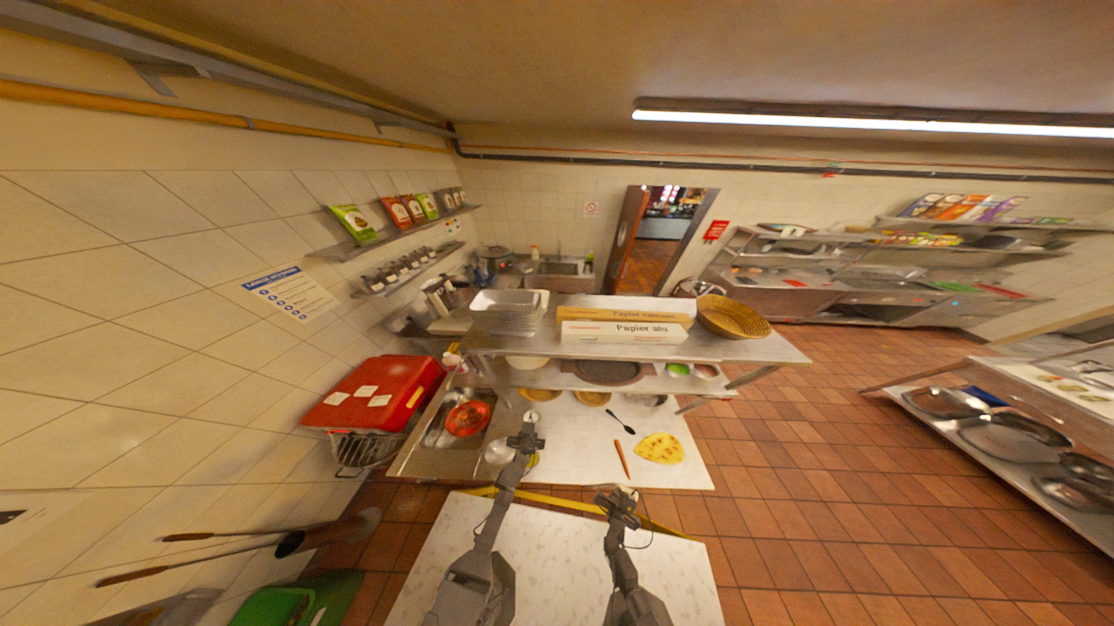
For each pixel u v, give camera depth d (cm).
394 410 96.9
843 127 144.2
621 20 50.3
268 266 84.1
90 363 53.6
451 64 75.7
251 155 77.7
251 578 85.9
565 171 209.4
